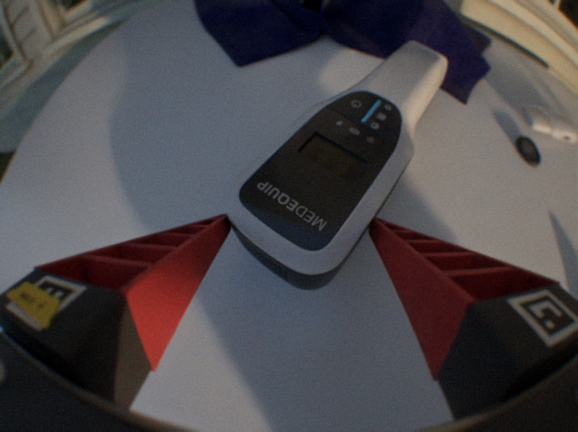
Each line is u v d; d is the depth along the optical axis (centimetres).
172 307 6.9
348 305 15.1
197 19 33.6
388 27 25.0
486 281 5.9
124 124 22.8
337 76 24.1
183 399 12.7
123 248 7.8
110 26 63.9
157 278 6.1
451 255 7.3
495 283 5.9
